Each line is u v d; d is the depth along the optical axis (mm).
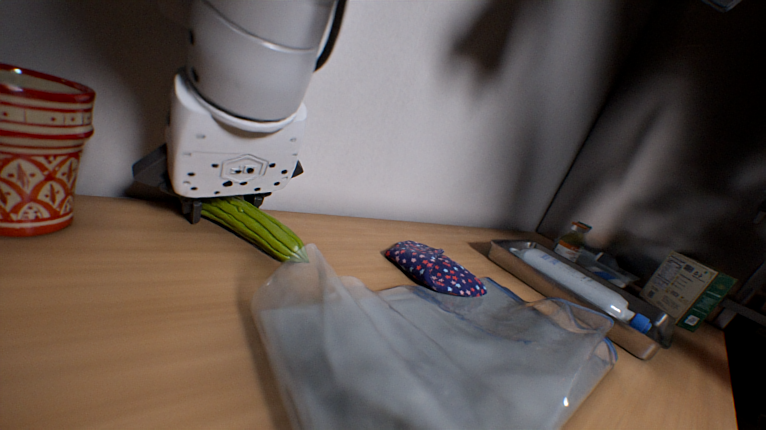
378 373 207
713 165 663
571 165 917
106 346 157
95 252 218
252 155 227
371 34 377
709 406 312
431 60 447
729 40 649
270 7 132
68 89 215
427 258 357
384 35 387
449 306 328
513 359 275
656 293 620
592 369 304
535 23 534
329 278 299
